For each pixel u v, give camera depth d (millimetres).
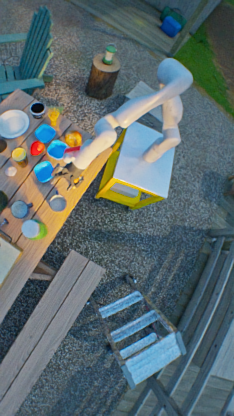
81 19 2188
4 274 700
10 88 1129
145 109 551
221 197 2229
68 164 706
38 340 1012
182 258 1901
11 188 863
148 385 1355
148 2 2763
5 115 899
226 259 1603
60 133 986
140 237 1808
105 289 1622
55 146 957
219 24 3565
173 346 940
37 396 1244
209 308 1422
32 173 907
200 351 1276
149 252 1806
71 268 1166
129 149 1146
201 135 2333
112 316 1589
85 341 1473
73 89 1905
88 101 1927
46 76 1729
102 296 1602
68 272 1156
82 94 1924
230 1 4449
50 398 1269
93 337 1501
